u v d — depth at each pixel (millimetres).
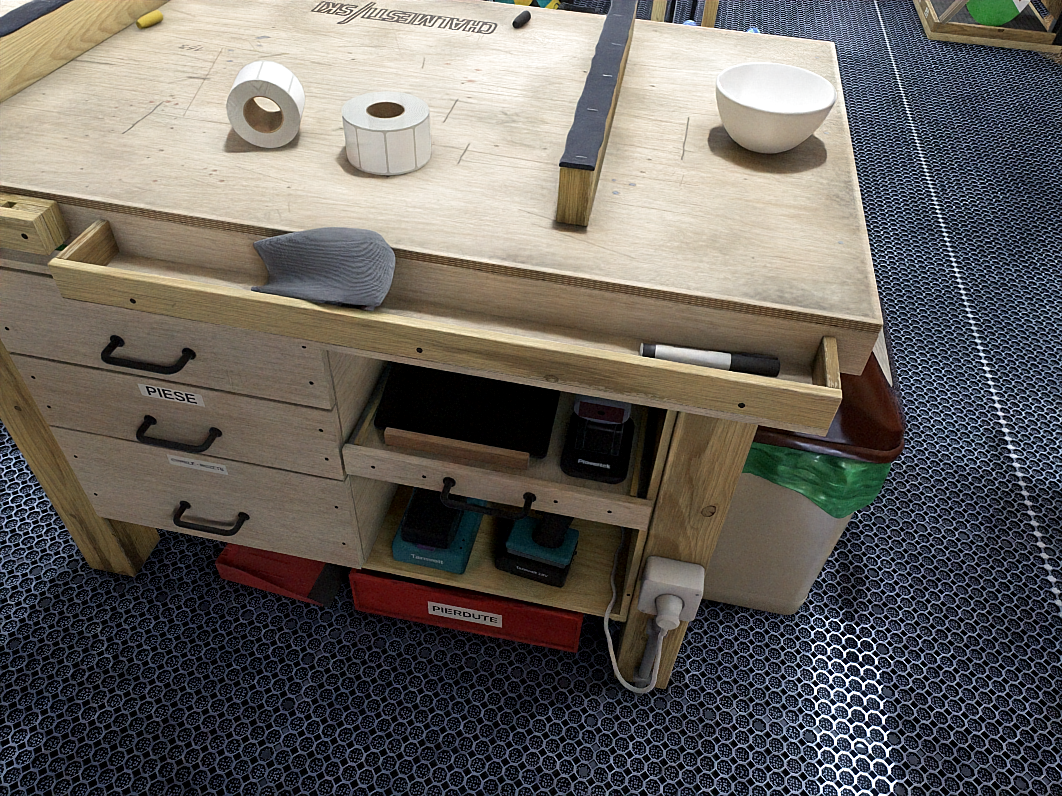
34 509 1574
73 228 849
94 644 1375
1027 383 1967
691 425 923
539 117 998
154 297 774
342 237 757
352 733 1286
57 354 1051
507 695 1336
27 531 1527
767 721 1328
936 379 1967
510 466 1078
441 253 778
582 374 730
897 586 1526
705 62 1147
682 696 1355
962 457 1775
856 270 789
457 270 784
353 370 1067
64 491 1304
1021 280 2283
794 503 1249
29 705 1291
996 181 2701
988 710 1364
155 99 983
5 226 811
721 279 768
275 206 824
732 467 956
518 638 1389
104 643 1377
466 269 782
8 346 1060
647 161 929
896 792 1258
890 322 2122
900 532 1620
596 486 1064
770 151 942
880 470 1150
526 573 1266
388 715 1309
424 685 1345
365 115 864
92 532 1379
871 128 2950
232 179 858
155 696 1315
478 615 1367
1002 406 1899
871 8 3872
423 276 798
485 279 785
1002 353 2042
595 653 1412
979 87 3260
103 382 1072
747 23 3672
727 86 970
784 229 837
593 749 1295
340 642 1405
